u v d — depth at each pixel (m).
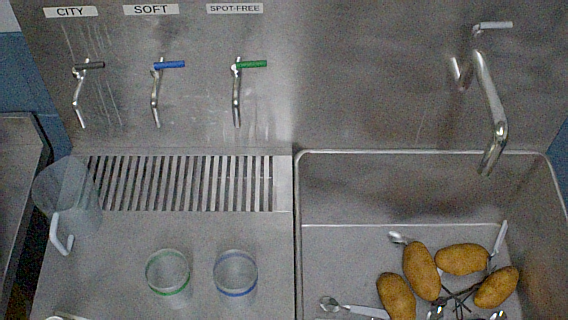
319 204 1.170
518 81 0.886
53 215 0.823
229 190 0.973
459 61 0.842
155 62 0.800
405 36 0.813
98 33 0.807
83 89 0.904
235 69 0.802
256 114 0.957
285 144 1.024
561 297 0.944
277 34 0.812
